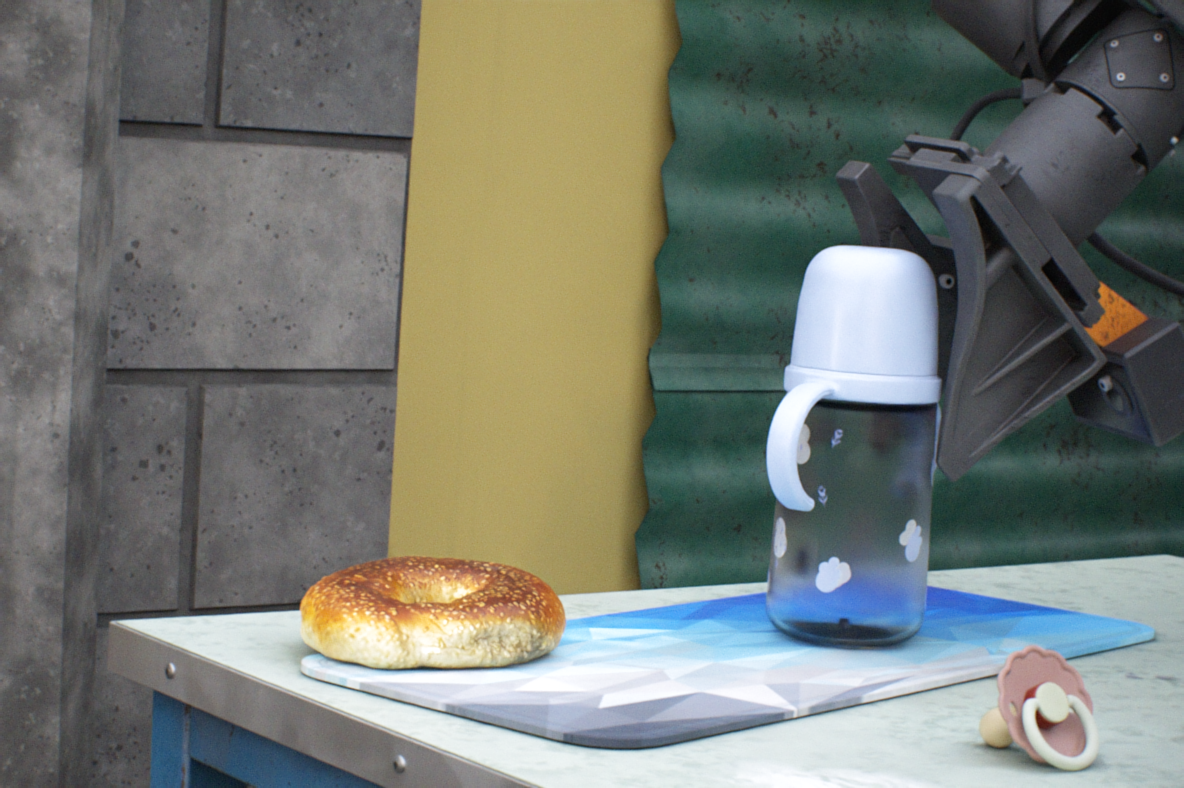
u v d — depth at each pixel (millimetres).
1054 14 1072
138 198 2051
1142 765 873
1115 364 1078
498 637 955
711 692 940
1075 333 1037
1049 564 1347
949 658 1036
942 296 1105
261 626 1032
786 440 1010
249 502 2147
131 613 2097
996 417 1049
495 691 917
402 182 2201
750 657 1014
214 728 983
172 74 2056
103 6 1756
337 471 2196
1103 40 1077
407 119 2196
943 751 880
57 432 1752
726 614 1110
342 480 2201
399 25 2180
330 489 2194
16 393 1730
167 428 2093
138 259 2058
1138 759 882
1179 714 965
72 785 1814
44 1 1708
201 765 1005
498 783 811
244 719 936
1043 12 1073
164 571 2106
